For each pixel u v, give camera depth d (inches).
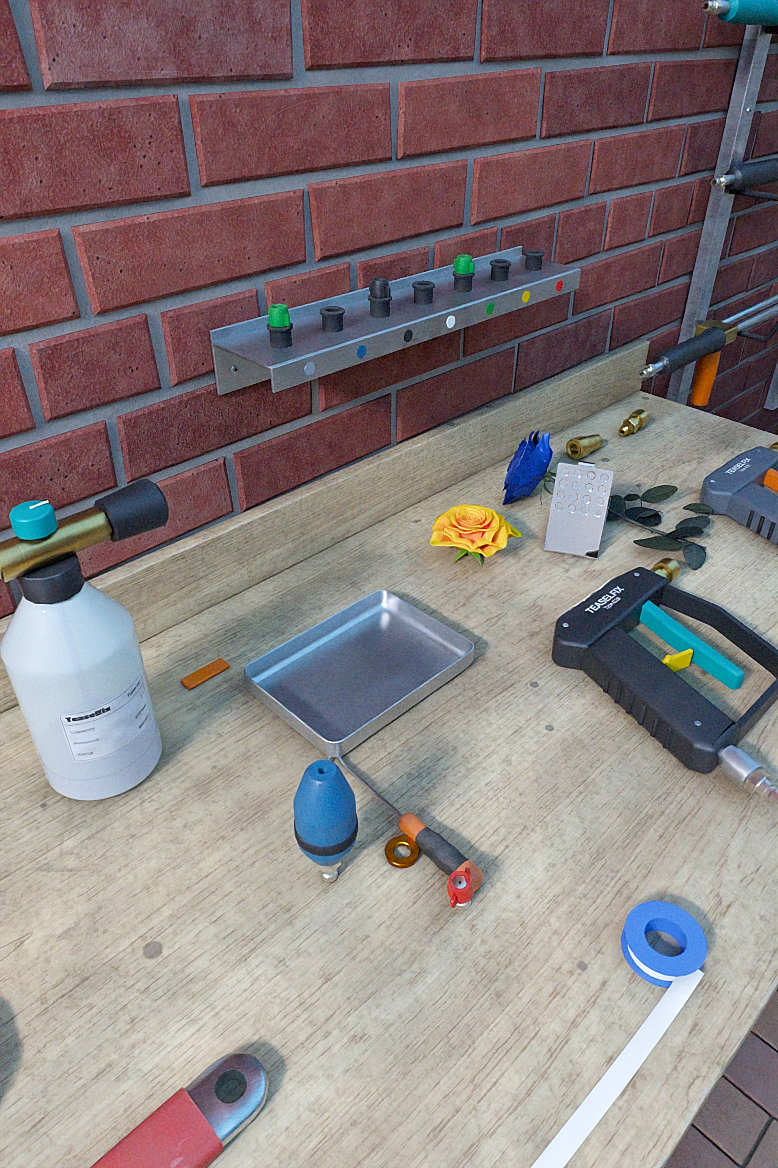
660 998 19.95
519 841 23.65
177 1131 16.99
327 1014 19.59
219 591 32.53
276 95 25.99
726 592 33.66
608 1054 18.88
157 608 30.61
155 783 25.30
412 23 28.43
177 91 23.87
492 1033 19.25
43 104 21.55
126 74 22.51
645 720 26.93
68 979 20.24
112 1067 18.58
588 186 39.78
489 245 36.21
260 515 32.38
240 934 21.25
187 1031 19.24
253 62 24.93
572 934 21.30
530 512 38.80
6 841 23.53
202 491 30.69
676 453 43.94
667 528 37.70
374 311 30.17
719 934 21.33
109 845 23.45
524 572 34.74
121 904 21.92
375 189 30.38
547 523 37.99
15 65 20.58
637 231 44.28
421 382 37.05
